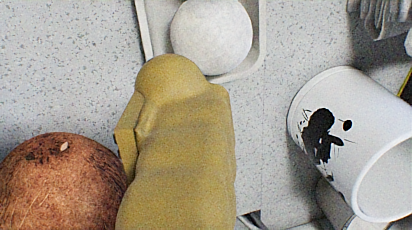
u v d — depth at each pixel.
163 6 0.352
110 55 0.363
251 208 0.525
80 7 0.334
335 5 0.406
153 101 0.129
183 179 0.093
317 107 0.415
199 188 0.089
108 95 0.383
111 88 0.380
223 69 0.328
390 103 0.379
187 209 0.084
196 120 0.118
